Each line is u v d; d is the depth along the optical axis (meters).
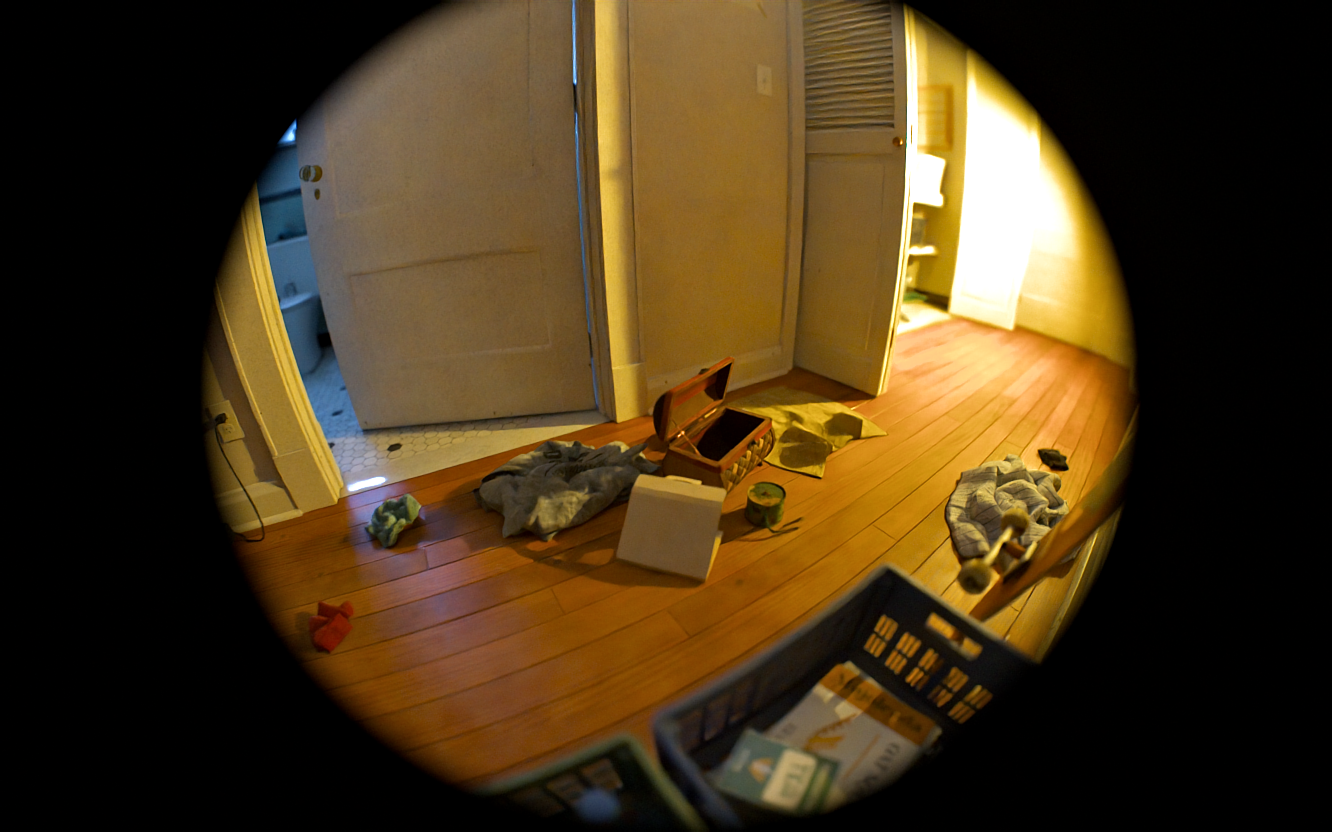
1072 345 2.212
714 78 1.135
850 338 1.564
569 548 0.907
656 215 1.237
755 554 0.883
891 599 0.546
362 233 1.079
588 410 1.498
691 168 1.232
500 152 1.078
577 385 1.442
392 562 0.825
